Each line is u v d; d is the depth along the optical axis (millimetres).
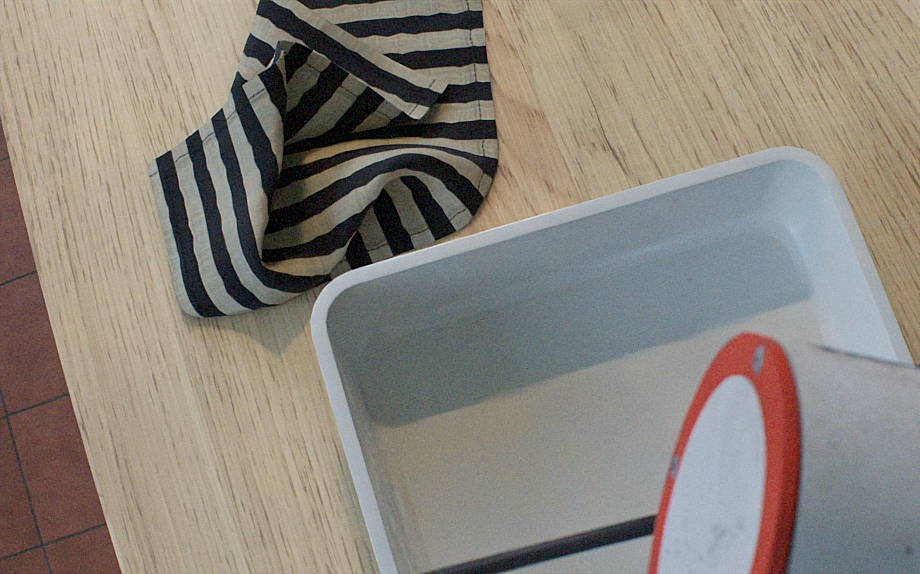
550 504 626
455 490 629
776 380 239
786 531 223
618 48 705
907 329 654
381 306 637
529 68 702
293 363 653
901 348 599
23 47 712
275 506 631
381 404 643
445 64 702
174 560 623
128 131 694
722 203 649
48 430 1443
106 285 667
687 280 660
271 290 644
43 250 673
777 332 651
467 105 694
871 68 700
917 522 227
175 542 625
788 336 651
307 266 654
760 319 654
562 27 709
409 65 702
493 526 624
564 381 645
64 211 680
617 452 634
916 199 676
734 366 267
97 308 663
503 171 683
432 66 701
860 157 684
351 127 679
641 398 642
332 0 715
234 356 654
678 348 650
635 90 697
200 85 702
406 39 706
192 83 702
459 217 672
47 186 685
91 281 668
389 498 613
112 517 629
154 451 640
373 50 700
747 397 254
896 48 704
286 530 627
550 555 343
